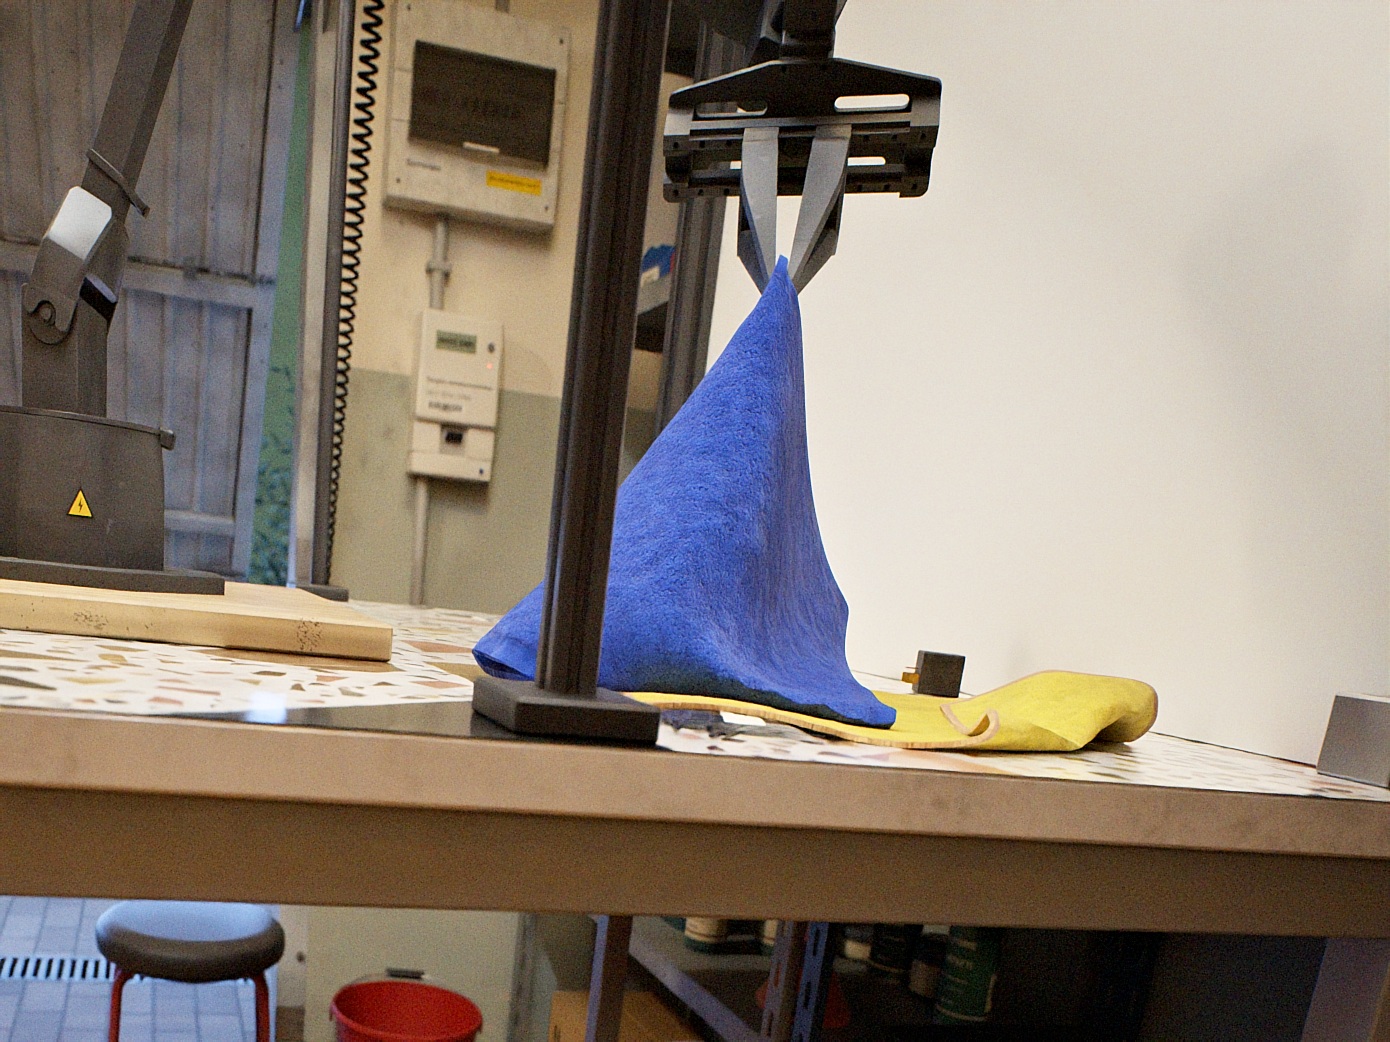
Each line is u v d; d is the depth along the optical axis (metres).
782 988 1.356
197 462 2.895
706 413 0.618
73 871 0.413
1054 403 0.848
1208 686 0.726
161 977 1.928
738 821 0.460
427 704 0.500
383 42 1.975
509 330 2.138
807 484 0.683
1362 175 0.638
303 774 0.413
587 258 0.425
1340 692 0.611
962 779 0.479
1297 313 0.673
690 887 0.473
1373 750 0.594
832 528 1.112
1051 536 0.850
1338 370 0.650
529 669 0.615
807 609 0.678
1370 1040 0.589
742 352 0.619
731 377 0.618
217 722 0.402
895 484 1.022
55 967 3.066
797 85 0.660
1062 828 0.498
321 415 1.263
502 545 2.236
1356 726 0.602
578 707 0.442
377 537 2.182
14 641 0.563
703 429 0.615
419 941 2.407
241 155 2.344
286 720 0.413
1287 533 0.678
